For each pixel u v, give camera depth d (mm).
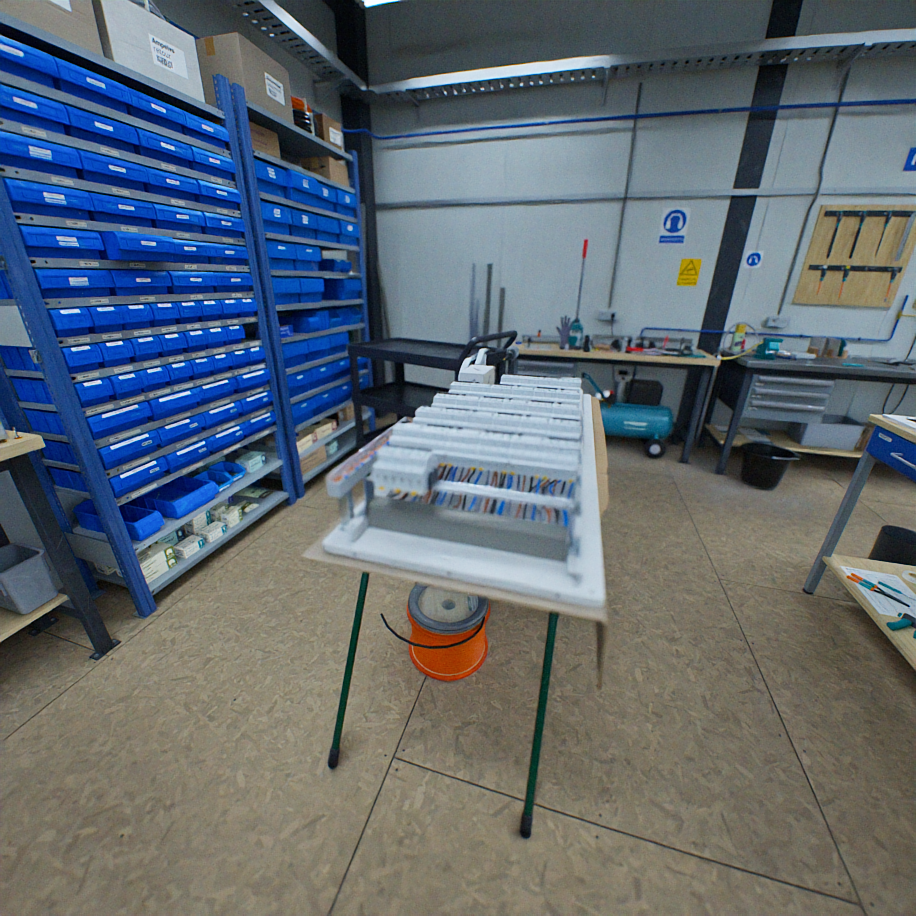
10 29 1129
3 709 1326
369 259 3679
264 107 2016
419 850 1015
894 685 1438
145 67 1467
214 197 1785
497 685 1448
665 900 927
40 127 1185
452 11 2984
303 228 2412
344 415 3260
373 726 1308
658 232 3164
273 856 998
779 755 1224
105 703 1359
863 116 2578
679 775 1176
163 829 1042
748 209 2944
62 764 1178
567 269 3452
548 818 1080
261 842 1023
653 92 2844
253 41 2363
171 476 1761
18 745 1222
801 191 2804
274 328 2251
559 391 1298
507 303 3701
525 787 1149
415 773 1181
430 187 3507
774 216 2918
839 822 1061
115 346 1466
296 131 2213
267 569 2022
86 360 1381
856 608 1795
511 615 1757
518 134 3176
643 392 3270
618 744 1259
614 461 3297
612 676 1483
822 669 1505
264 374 2200
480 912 910
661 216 3118
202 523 2127
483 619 1430
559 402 1154
